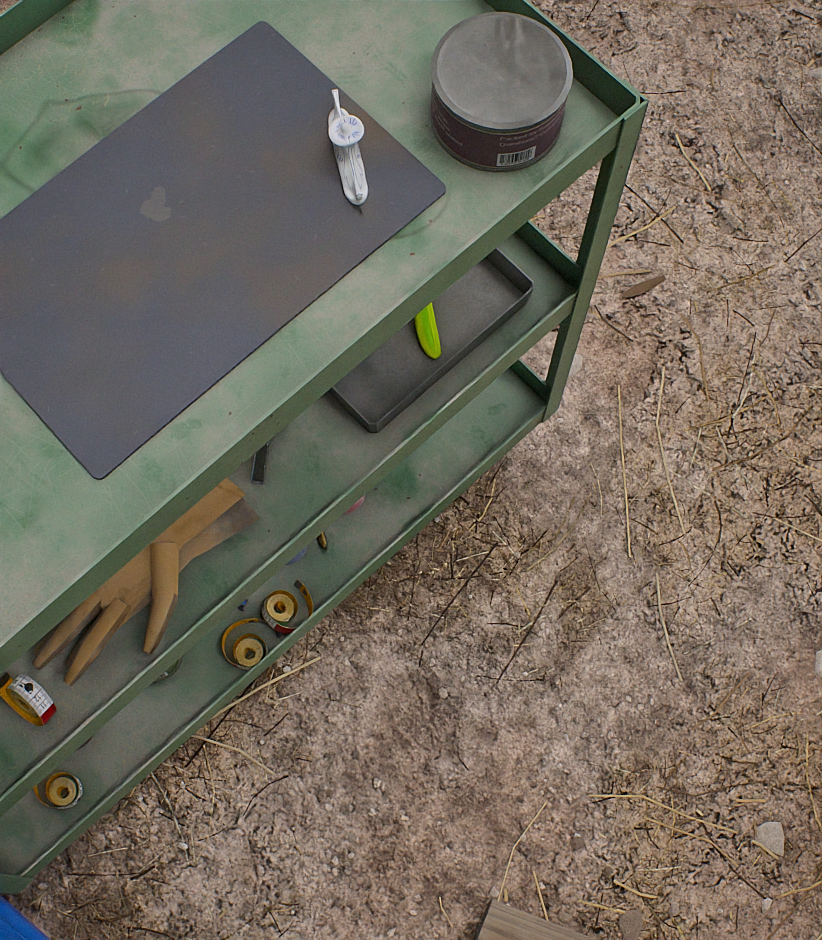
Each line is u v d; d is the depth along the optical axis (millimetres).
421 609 1933
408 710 1890
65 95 1223
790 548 1966
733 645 1922
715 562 1958
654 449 2009
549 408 1839
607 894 1817
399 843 1835
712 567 1956
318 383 1111
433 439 1870
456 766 1868
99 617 1395
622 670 1910
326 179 1193
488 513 1977
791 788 1862
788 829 1844
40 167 1200
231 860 1825
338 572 1813
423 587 1943
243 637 1774
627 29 2231
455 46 1157
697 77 2205
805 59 2220
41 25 1247
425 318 1514
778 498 1988
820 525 1977
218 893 1812
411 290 1116
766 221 2125
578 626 1928
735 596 1944
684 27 2235
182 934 1794
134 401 1129
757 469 2001
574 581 1948
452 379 1519
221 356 1141
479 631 1925
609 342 2059
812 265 2104
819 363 2054
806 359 2055
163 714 1753
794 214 2130
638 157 2157
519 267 1562
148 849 1828
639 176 2146
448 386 1517
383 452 1493
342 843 1834
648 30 2232
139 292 1158
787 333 2068
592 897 1816
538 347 2055
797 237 2118
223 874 1819
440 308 1541
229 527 1447
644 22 2236
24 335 1146
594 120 1219
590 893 1817
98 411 1126
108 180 1191
